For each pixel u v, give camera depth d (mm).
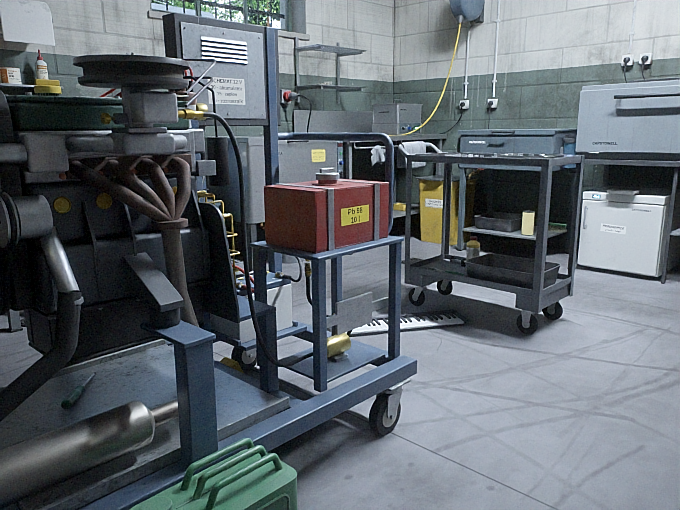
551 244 4533
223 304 1544
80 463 1171
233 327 1974
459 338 2630
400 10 5153
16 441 1388
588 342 2575
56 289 1264
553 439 1791
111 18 3408
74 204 1298
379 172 5375
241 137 3563
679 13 3720
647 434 1821
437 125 5077
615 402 2026
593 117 3589
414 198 5377
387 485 1567
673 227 3658
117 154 1347
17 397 1129
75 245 1291
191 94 1578
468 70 4786
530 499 1509
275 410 1516
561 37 4234
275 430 1440
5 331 2790
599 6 4031
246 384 1667
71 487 1208
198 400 1261
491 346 2534
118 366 1805
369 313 1793
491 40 4607
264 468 1244
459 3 4346
